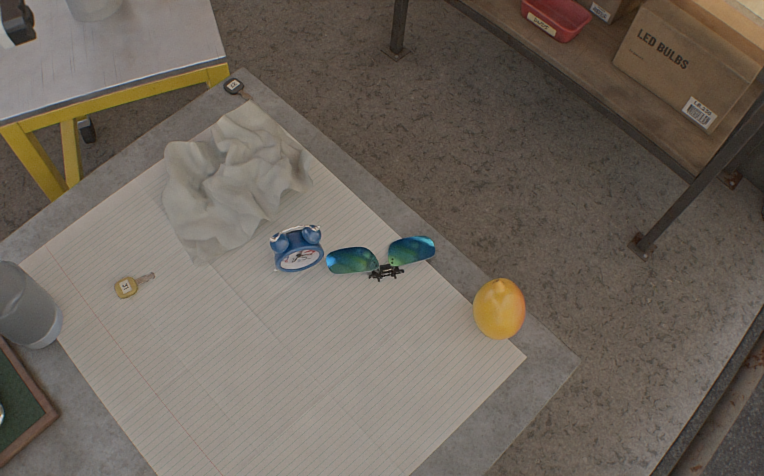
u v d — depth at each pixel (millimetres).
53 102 849
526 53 1271
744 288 1387
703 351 1313
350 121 1525
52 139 1469
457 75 1609
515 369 697
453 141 1515
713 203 1486
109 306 704
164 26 920
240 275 729
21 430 624
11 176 1419
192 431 650
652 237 1351
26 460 624
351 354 695
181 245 742
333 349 697
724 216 1471
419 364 694
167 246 740
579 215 1445
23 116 847
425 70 1611
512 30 1262
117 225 749
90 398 658
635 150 1540
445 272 744
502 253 1391
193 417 656
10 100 849
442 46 1653
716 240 1439
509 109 1570
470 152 1504
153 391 666
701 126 1171
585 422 1236
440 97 1573
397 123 1530
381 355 697
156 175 782
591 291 1362
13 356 660
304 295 722
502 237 1408
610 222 1442
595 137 1549
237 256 739
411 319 716
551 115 1570
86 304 704
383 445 655
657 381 1279
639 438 1225
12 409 633
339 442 654
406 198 1439
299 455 646
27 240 735
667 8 1087
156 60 888
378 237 759
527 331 717
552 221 1434
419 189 1451
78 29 914
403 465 646
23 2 239
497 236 1409
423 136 1517
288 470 638
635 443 1221
